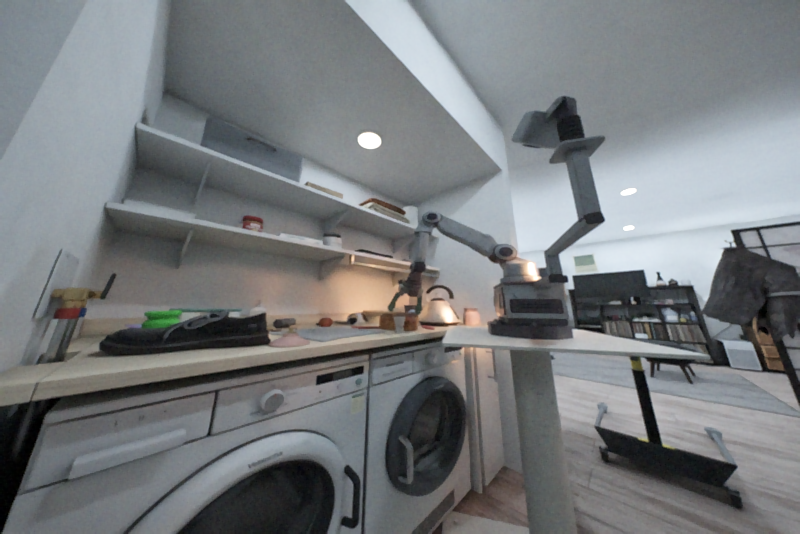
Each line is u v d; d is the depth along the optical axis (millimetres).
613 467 1178
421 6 1015
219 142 849
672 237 4016
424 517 802
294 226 1281
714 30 1093
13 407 425
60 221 400
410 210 1749
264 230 1167
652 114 1573
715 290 1616
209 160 837
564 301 653
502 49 1182
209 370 433
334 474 565
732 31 1097
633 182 2433
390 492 720
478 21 1067
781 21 1057
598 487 1046
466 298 1507
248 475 451
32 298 381
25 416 395
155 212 677
